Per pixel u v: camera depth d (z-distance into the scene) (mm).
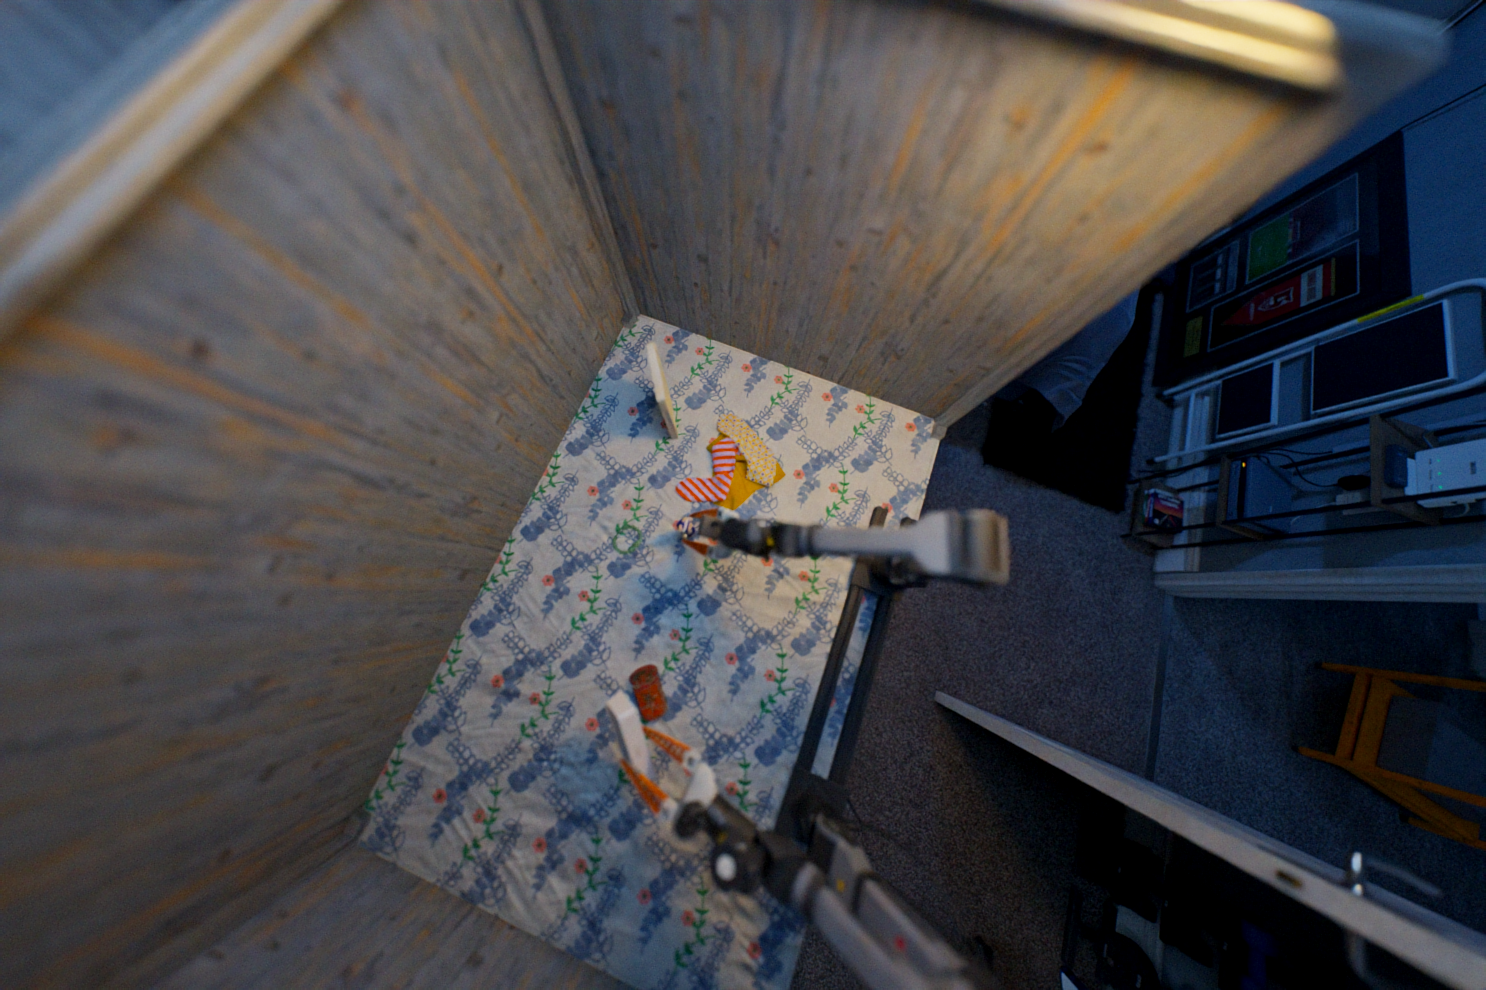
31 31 344
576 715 825
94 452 320
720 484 922
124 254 300
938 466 1766
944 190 526
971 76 418
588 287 858
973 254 589
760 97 508
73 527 324
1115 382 1856
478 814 778
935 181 520
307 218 390
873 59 435
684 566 906
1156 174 433
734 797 791
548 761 803
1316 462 1283
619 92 567
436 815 777
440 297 550
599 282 890
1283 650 1586
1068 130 428
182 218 320
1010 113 433
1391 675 1388
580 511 935
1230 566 1422
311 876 679
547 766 801
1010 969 1317
